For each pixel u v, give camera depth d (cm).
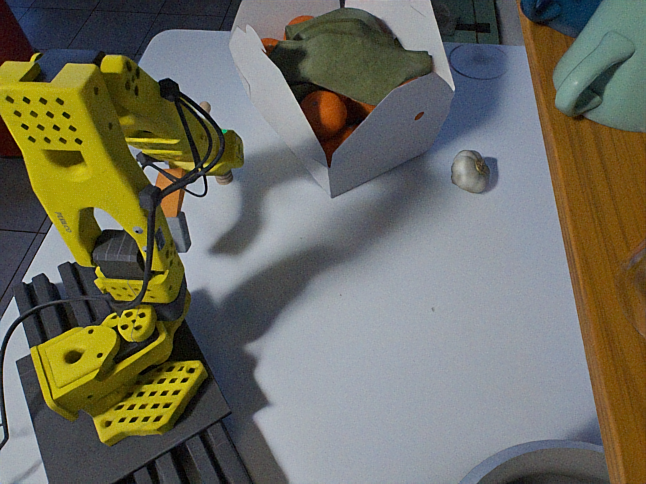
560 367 44.4
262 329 47.0
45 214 155.6
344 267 50.8
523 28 37.3
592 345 22.2
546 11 35.0
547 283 49.3
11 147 160.5
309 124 50.1
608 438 20.2
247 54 53.1
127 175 27.2
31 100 23.6
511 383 43.6
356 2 61.3
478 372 44.2
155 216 30.4
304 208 55.3
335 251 51.9
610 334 22.3
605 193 27.0
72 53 26.3
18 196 160.1
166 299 35.7
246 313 48.0
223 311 48.1
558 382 43.6
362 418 42.1
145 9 222.4
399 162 58.1
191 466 40.2
